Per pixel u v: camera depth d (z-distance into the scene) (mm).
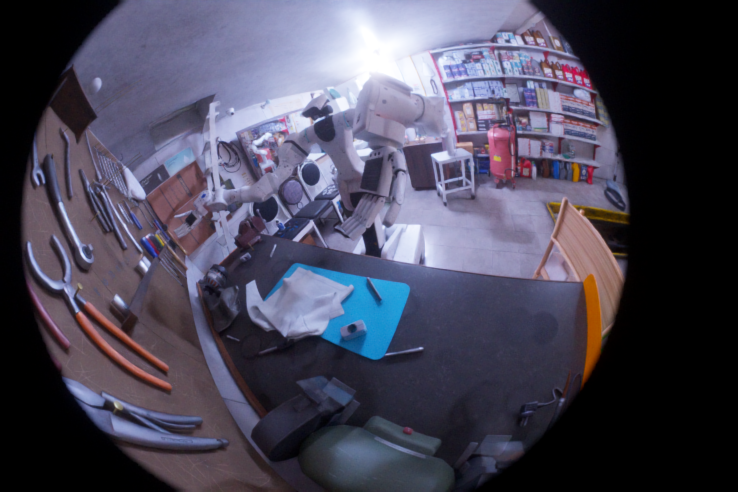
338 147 796
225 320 615
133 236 395
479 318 264
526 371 90
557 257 428
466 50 1014
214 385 217
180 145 1316
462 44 931
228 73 812
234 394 274
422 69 1679
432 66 1549
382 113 247
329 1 391
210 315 677
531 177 1277
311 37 781
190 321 406
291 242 935
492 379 138
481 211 1473
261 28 491
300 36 725
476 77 1143
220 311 671
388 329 366
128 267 256
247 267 916
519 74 615
